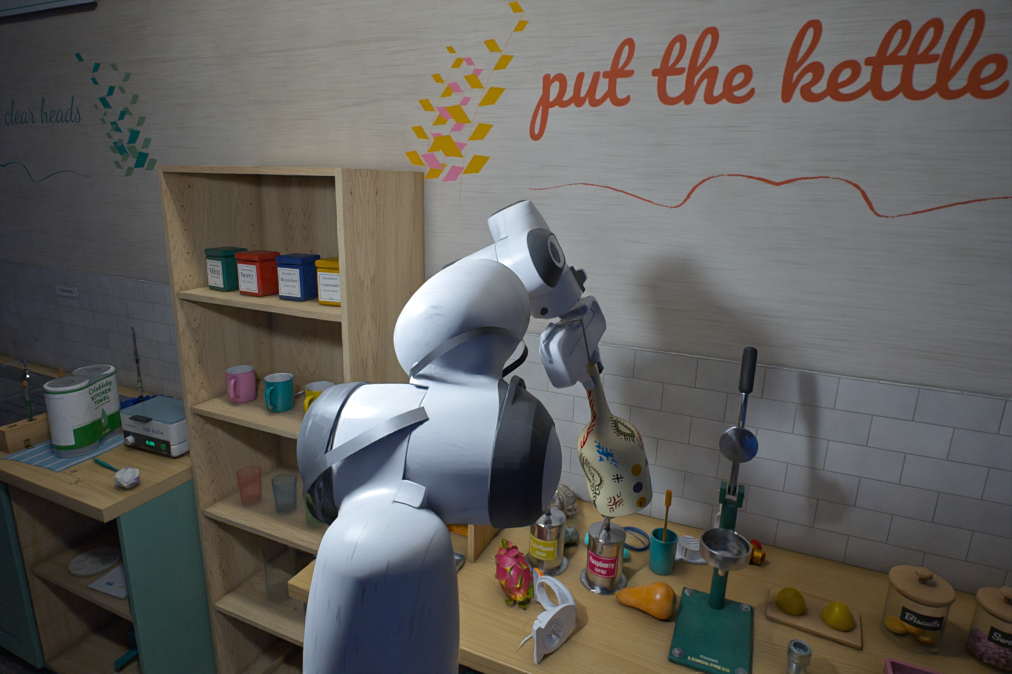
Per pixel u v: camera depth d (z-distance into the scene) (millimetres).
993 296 1106
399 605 360
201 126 1853
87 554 1903
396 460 426
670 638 1090
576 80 1344
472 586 1220
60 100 2110
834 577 1270
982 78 1044
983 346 1129
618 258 1393
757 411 1327
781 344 1283
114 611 1688
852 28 1110
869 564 1295
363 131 1610
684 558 1316
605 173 1363
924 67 1077
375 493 419
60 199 2232
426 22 1467
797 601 1138
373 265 1402
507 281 549
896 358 1196
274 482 1892
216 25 1743
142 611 1598
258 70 1714
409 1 1473
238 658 1925
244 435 1839
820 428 1278
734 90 1215
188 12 1777
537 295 798
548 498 439
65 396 1672
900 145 1118
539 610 1156
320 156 1688
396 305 1514
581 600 1186
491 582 1234
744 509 1387
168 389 2191
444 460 421
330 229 1703
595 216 1394
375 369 1461
